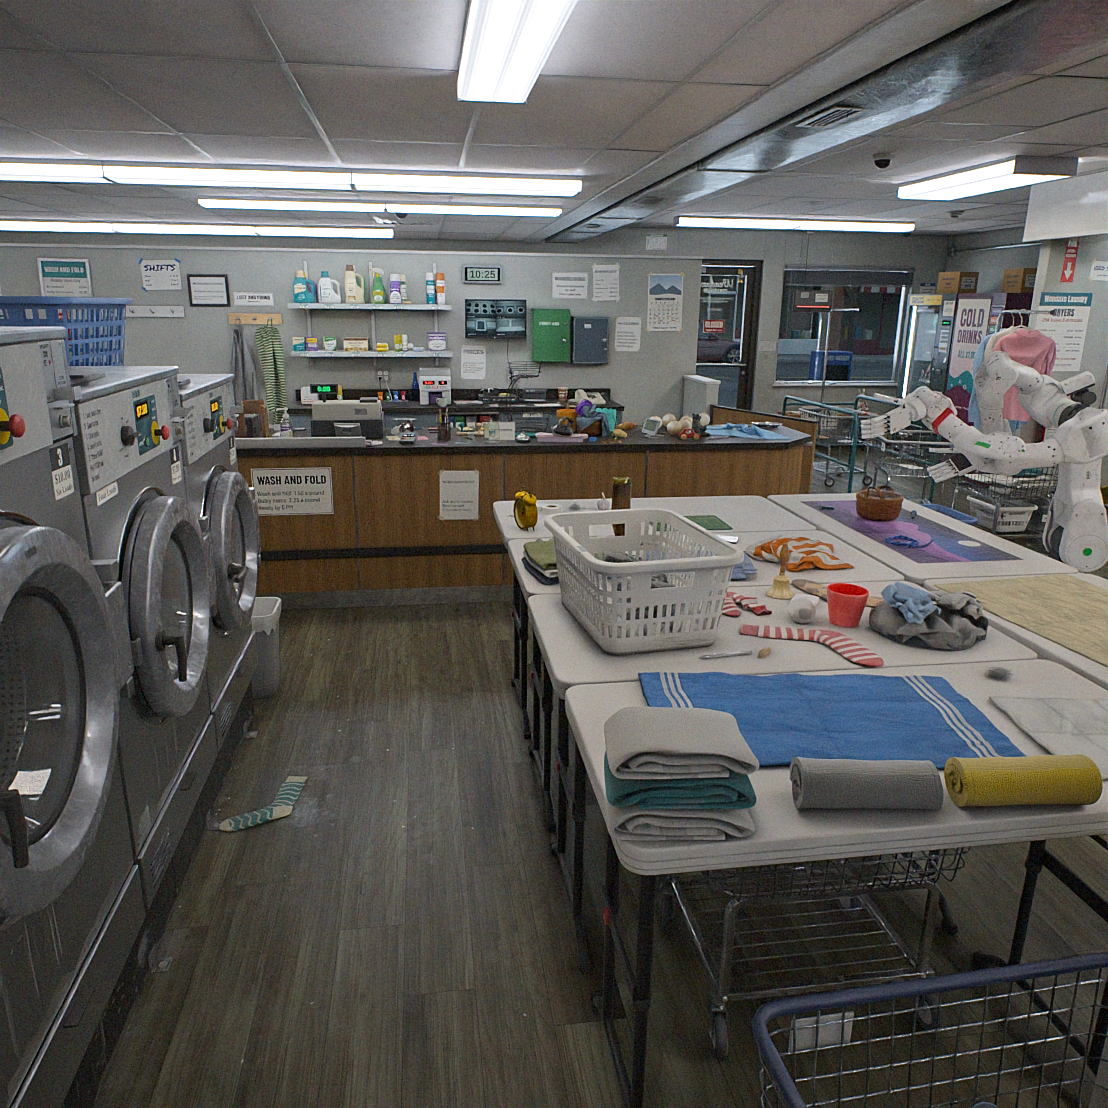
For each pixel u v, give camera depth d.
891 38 2.156
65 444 1.689
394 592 4.834
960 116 3.847
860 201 6.968
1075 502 2.964
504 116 3.160
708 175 4.293
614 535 3.060
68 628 1.602
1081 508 2.944
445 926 2.355
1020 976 1.303
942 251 10.113
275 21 2.119
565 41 2.253
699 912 2.421
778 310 10.019
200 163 4.307
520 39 1.967
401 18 2.084
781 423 5.503
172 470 2.404
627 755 1.308
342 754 3.246
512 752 3.275
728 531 3.212
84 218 7.309
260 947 2.270
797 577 2.673
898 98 2.638
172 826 2.274
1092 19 1.921
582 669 1.981
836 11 2.004
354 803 2.930
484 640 4.362
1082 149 4.580
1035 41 2.079
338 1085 1.872
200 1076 1.889
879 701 1.818
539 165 4.270
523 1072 1.909
